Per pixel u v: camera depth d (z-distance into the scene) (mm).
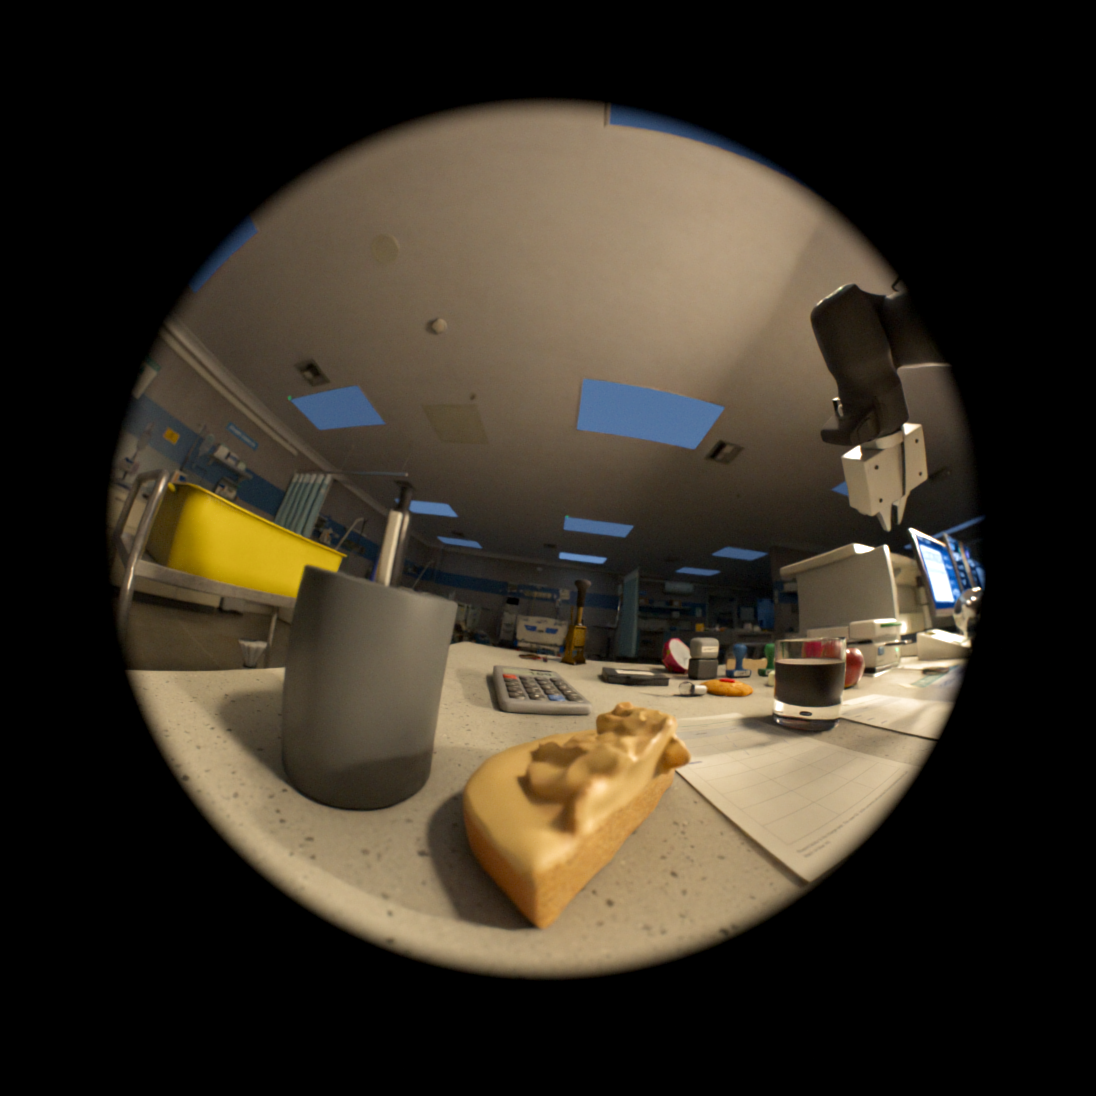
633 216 656
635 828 67
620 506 3661
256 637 1525
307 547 505
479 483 3584
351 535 4260
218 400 1380
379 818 56
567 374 1726
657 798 86
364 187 442
